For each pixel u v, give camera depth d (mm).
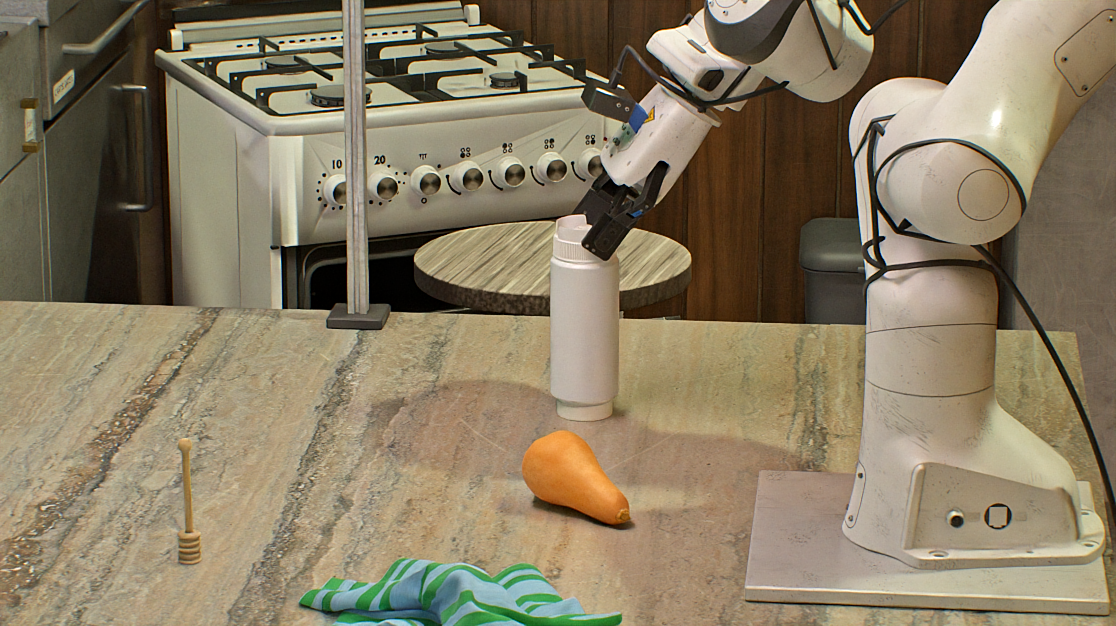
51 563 2871
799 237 5499
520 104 4858
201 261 5083
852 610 2766
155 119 5554
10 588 2814
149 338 3512
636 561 2875
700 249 5520
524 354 3457
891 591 2769
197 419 3250
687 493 3043
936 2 5372
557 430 3218
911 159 2723
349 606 2733
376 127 4774
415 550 2900
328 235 4786
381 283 5172
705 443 3181
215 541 2922
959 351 2808
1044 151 2755
